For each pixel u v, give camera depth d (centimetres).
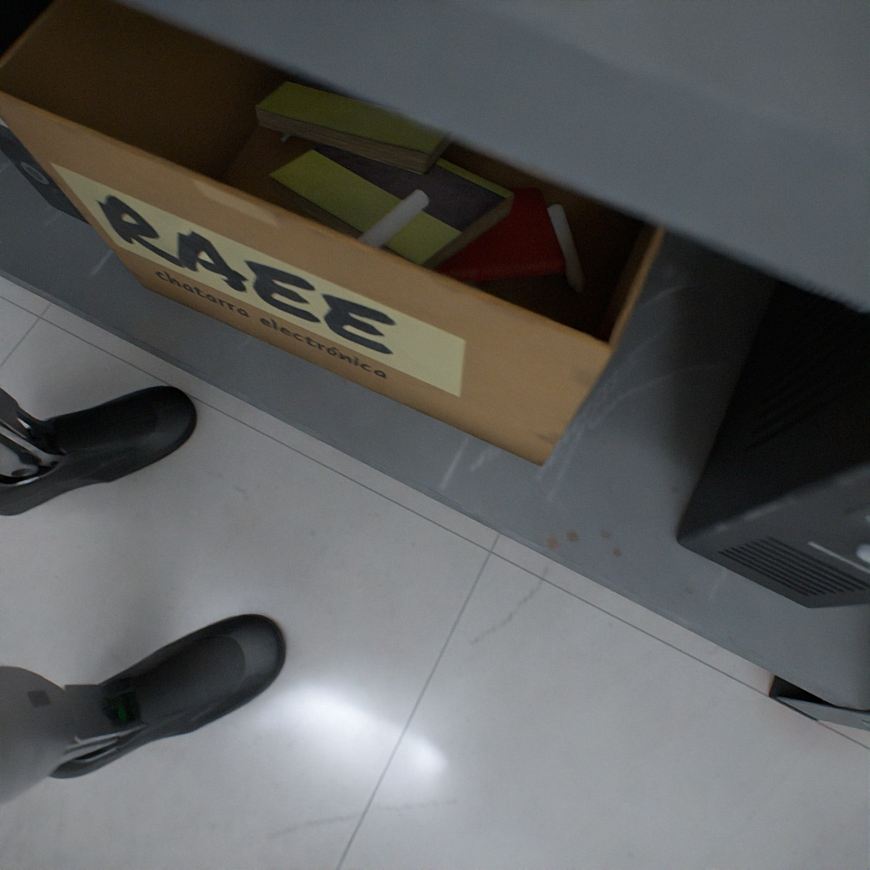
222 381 49.1
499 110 11.8
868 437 25.2
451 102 12.2
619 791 50.5
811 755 51.4
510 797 50.4
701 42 9.8
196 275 43.3
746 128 9.7
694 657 53.8
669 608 43.6
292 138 56.1
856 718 43.4
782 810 50.1
